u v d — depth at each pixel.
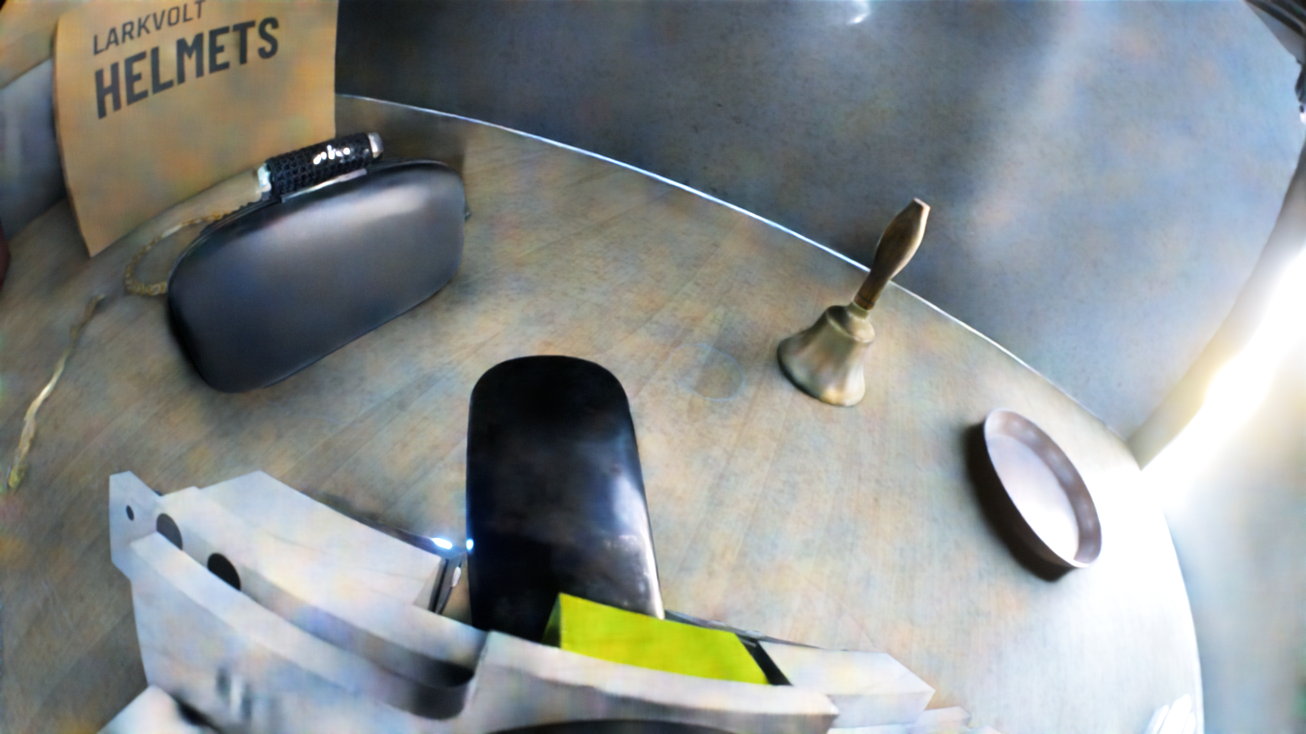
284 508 0.059
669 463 0.250
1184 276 0.317
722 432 0.278
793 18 0.416
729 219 0.557
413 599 0.056
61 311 0.157
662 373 0.304
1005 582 0.234
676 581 0.199
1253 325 0.223
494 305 0.313
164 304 0.216
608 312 0.340
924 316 0.514
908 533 0.251
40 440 0.095
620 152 0.616
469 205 0.421
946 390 0.394
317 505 0.067
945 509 0.274
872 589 0.216
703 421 0.281
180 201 0.317
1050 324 0.476
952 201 0.464
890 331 0.449
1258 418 0.210
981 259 0.484
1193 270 0.303
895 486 0.280
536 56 0.565
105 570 0.091
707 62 0.492
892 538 0.246
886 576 0.224
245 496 0.054
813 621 0.197
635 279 0.385
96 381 0.148
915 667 0.183
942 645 0.194
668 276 0.403
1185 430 0.349
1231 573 0.186
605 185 0.542
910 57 0.386
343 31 0.636
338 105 0.667
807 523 0.241
